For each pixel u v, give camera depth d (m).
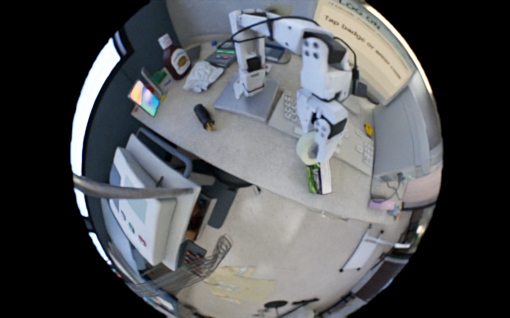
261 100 0.335
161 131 0.330
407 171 0.131
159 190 0.139
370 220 0.261
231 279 0.758
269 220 0.945
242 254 0.859
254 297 0.663
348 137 0.308
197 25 0.338
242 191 1.001
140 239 0.139
